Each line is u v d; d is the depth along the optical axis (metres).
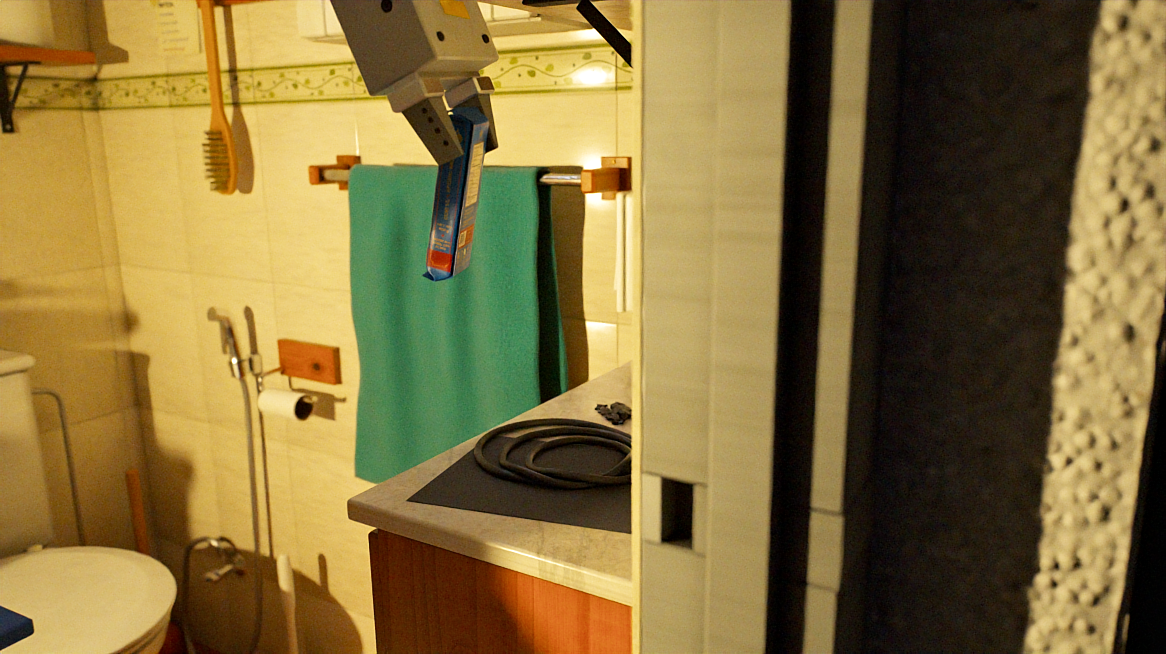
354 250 1.371
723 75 0.315
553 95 1.228
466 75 0.572
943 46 0.339
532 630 0.655
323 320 1.573
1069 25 0.317
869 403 0.356
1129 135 0.313
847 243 0.316
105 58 1.760
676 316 0.358
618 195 0.460
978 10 0.331
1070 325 0.336
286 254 1.590
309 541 1.723
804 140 0.316
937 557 0.380
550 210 1.200
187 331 1.799
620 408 0.936
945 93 0.342
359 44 0.531
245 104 1.566
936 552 0.380
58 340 1.787
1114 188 0.318
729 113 0.317
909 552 0.386
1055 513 0.352
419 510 0.710
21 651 1.229
